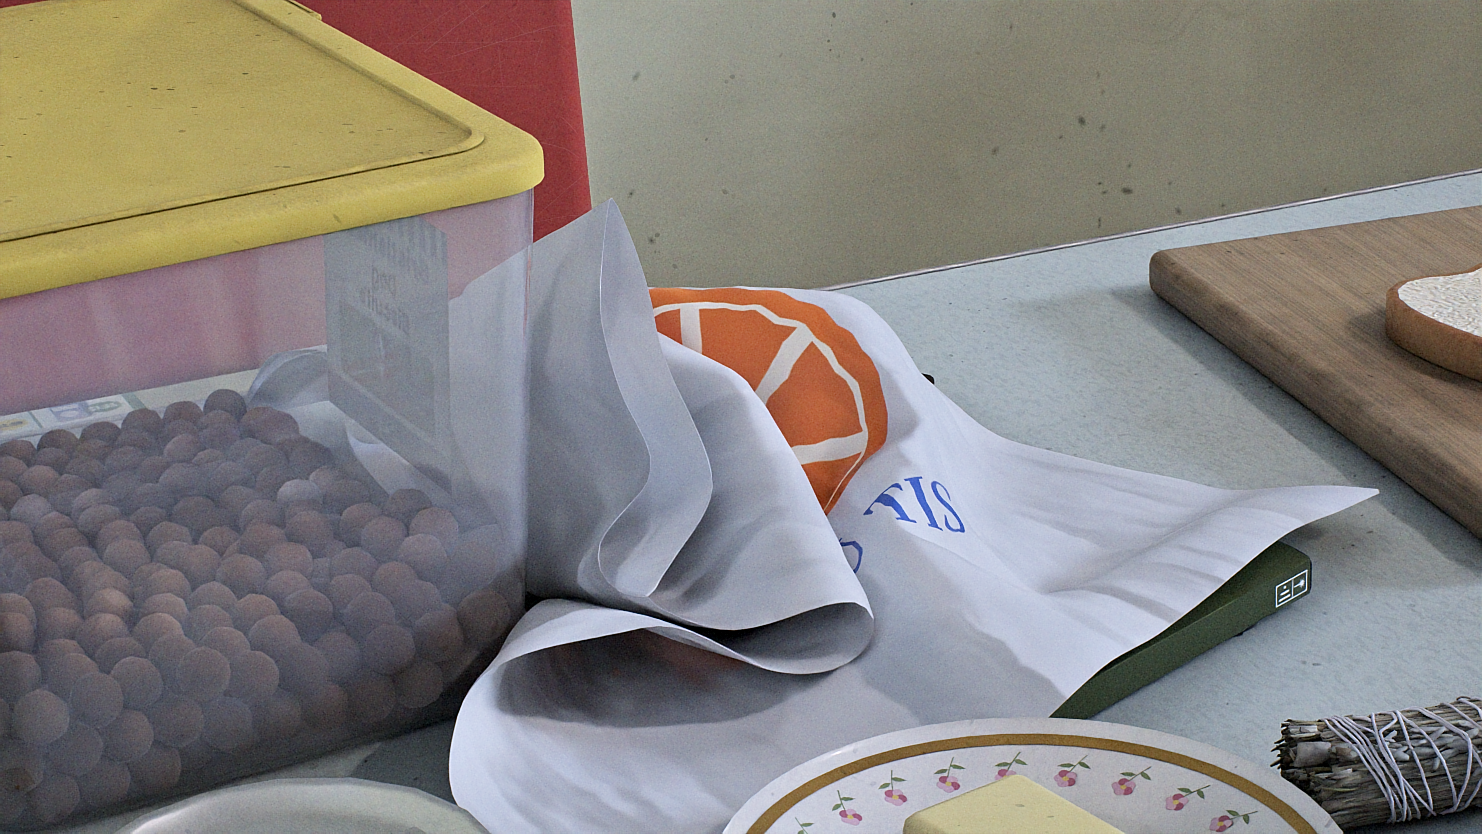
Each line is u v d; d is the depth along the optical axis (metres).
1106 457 0.994
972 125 2.055
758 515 0.858
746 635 0.856
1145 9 2.077
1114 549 0.926
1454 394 0.988
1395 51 2.165
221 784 0.820
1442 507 0.943
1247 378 1.049
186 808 0.581
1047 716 0.806
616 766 0.816
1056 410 1.030
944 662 0.819
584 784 0.807
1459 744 0.773
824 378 0.929
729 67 1.974
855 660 0.835
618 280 0.901
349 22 1.369
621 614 0.825
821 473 0.925
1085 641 0.822
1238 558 0.873
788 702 0.836
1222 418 1.019
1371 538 0.933
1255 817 0.759
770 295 0.943
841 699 0.828
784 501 0.859
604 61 1.940
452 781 0.789
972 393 1.046
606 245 0.906
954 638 0.824
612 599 0.842
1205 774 0.777
